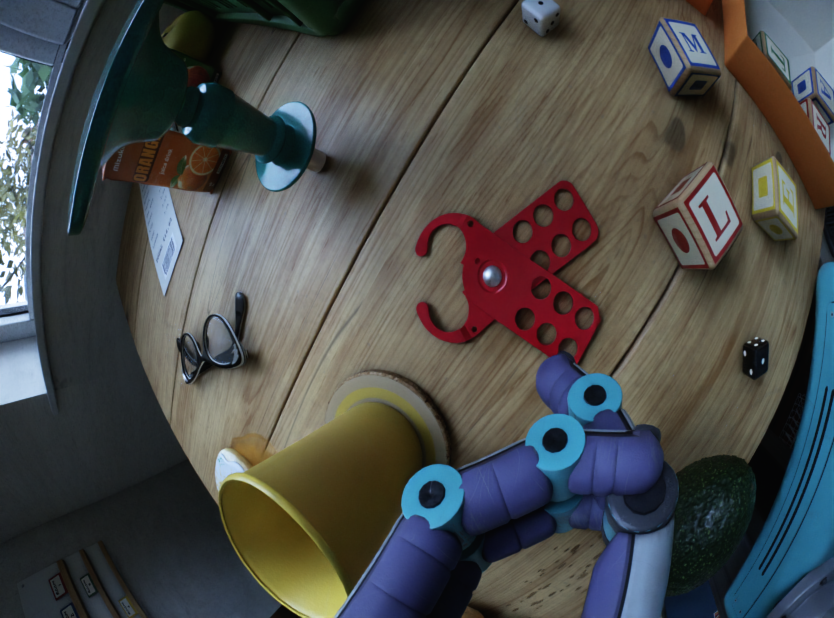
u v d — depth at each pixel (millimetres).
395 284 175
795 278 78
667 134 117
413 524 53
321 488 96
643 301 131
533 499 53
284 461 103
